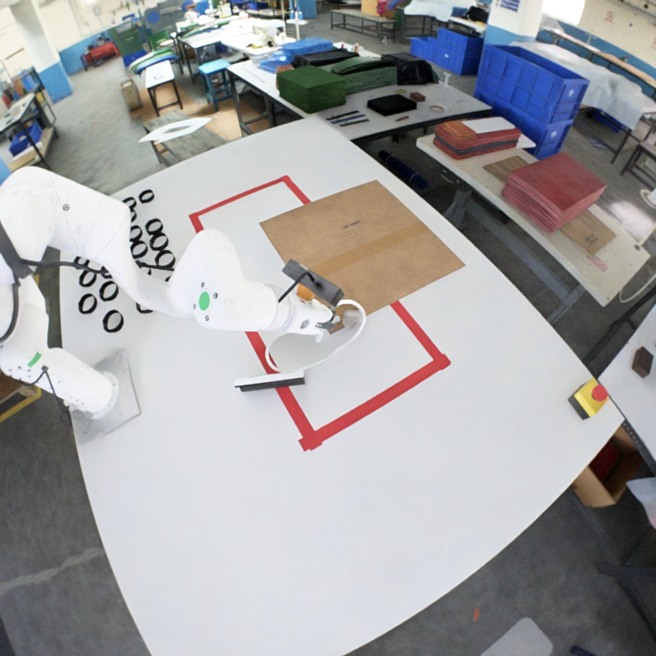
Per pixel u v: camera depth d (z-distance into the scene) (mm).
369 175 1096
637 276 2011
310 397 710
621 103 2318
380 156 2626
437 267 876
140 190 1126
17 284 256
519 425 659
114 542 544
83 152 3215
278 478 625
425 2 3908
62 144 3489
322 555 549
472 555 533
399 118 1597
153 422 683
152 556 537
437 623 1090
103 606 1086
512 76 1522
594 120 3517
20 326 449
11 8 2682
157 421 684
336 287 534
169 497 601
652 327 935
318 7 7743
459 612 1107
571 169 1194
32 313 481
